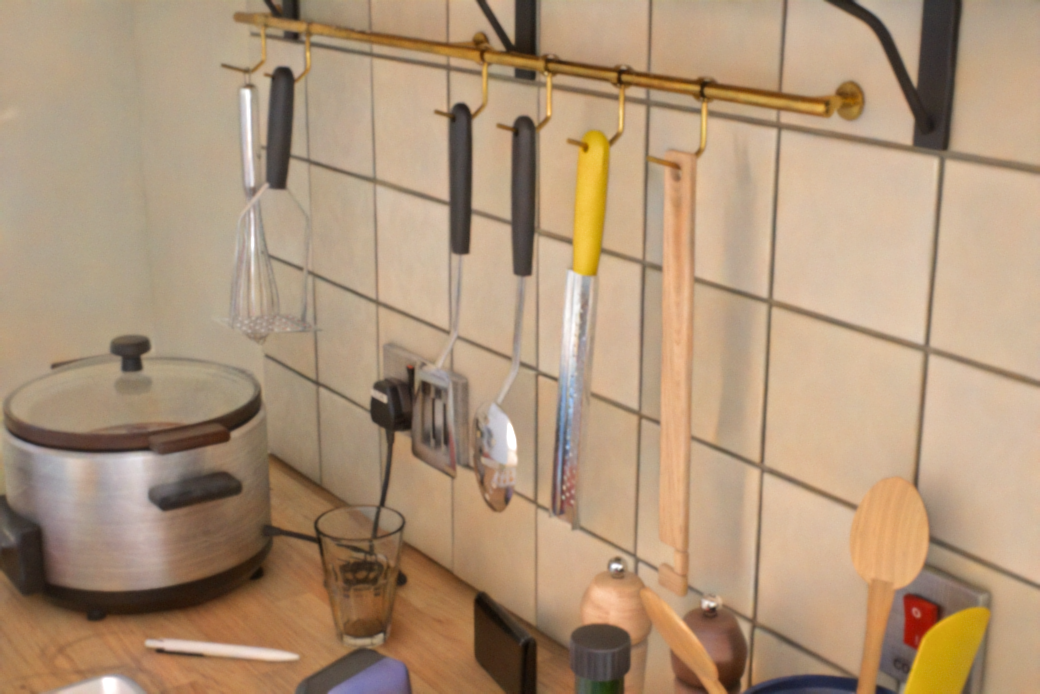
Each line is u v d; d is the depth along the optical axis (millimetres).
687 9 1095
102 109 2009
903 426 988
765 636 1133
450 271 1427
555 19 1225
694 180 1028
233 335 1895
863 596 1042
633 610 1105
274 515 1660
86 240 2038
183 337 2035
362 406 1617
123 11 1994
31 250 1999
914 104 907
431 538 1537
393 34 1359
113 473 1371
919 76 922
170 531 1400
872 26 873
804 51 1006
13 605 1449
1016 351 904
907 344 980
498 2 1288
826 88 995
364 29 1482
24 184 1974
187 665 1338
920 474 983
